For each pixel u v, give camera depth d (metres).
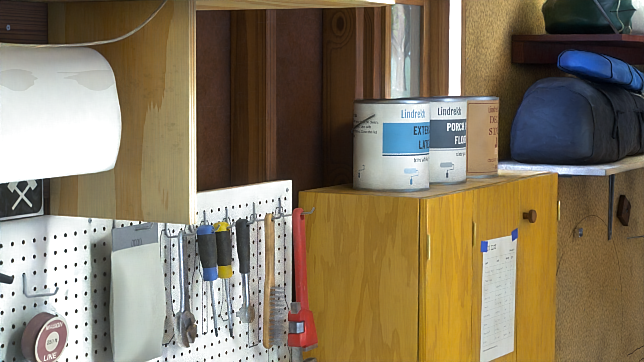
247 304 2.604
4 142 1.758
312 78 3.163
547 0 4.081
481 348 3.076
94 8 2.065
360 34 3.172
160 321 2.313
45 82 1.842
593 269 4.841
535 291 3.387
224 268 2.526
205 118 2.771
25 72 1.812
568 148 3.686
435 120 3.088
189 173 2.006
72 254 2.211
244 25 2.821
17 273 2.095
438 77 3.717
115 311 2.237
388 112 2.901
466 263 2.976
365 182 2.936
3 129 1.757
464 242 2.961
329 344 2.906
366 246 2.848
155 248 2.328
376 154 2.915
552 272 3.497
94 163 1.918
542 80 3.818
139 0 2.026
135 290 2.249
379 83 3.272
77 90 1.900
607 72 3.839
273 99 2.832
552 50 4.223
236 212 2.652
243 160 2.846
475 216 3.011
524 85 4.131
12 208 2.048
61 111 1.860
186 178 2.008
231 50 2.840
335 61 3.184
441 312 2.865
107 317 2.301
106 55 2.060
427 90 3.717
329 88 3.197
